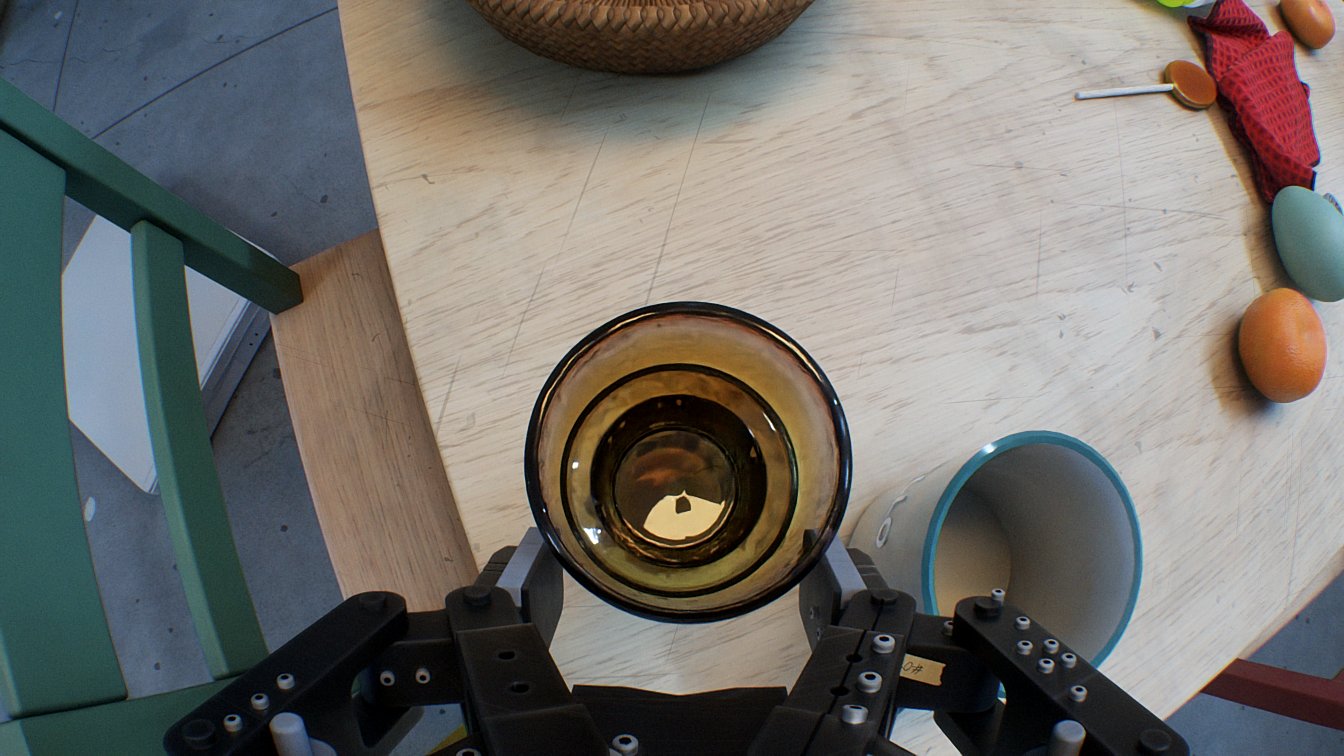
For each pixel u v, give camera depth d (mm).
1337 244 259
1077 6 355
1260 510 279
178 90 1198
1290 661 929
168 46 1233
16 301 247
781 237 308
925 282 304
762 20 273
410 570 549
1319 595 960
